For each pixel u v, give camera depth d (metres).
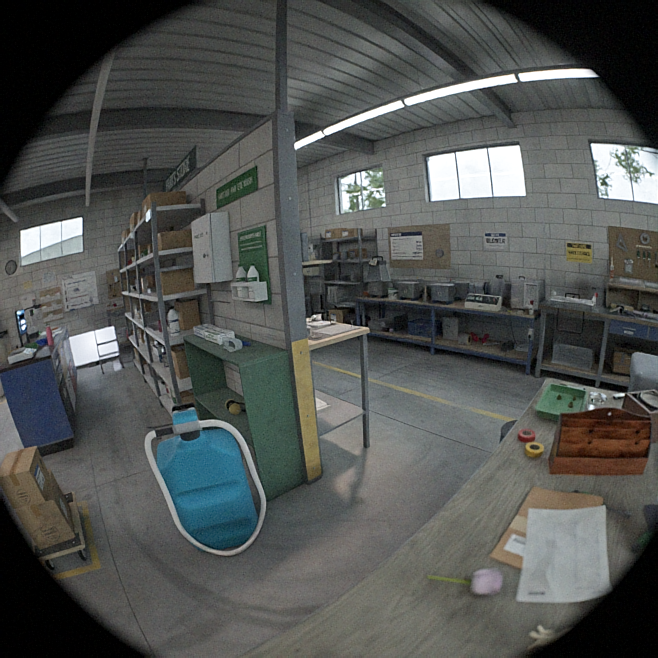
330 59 2.270
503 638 0.320
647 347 2.626
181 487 1.260
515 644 0.298
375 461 2.204
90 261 5.219
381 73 2.598
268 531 1.574
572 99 2.297
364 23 1.661
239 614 1.012
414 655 0.332
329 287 6.048
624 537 0.422
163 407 3.166
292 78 2.619
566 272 3.330
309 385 1.863
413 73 2.526
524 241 3.662
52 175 3.201
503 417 2.580
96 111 1.640
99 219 5.162
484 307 3.664
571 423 0.735
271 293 1.796
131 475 1.975
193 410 1.254
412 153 4.509
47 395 2.029
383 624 0.409
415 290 4.463
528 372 3.384
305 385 1.844
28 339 2.691
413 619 0.412
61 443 2.131
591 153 2.626
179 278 2.312
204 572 1.238
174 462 1.227
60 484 1.683
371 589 0.495
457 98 3.031
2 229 3.528
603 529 0.470
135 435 2.561
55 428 2.089
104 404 3.197
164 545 1.376
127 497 1.726
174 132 3.442
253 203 1.752
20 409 1.817
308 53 2.129
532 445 0.869
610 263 2.829
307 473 1.955
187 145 4.051
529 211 3.489
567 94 2.203
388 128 4.298
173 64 1.843
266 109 3.338
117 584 1.015
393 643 0.365
